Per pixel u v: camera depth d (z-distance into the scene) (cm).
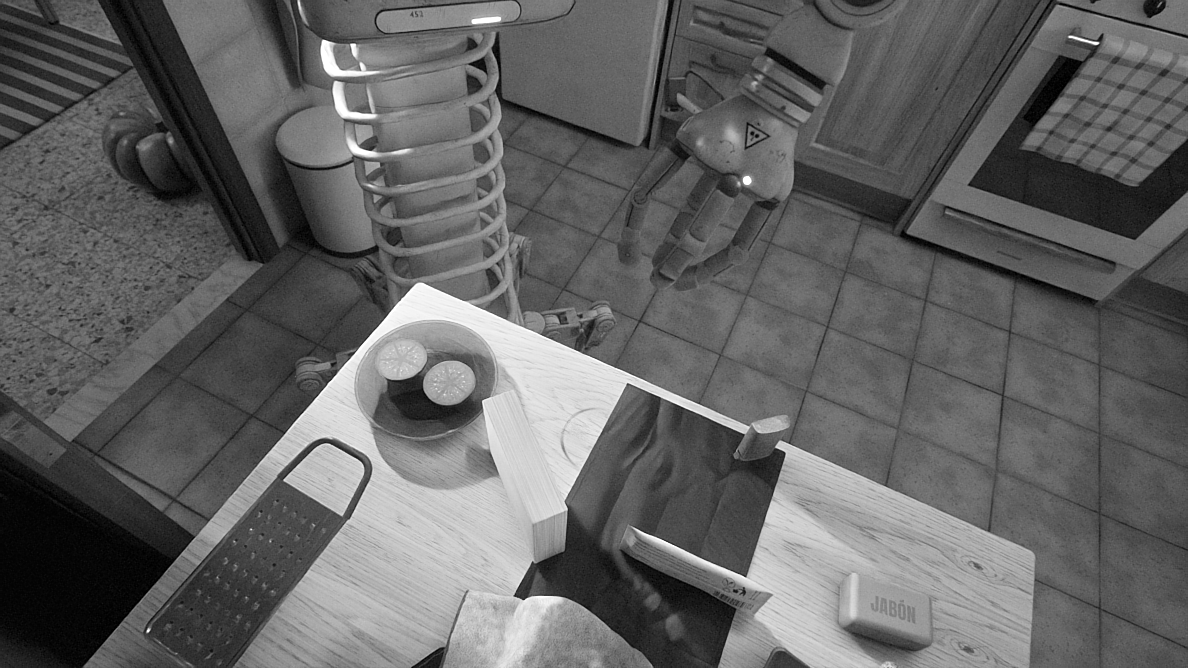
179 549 80.6
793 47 44.8
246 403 163.1
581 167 224.0
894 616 65.3
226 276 186.8
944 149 184.4
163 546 77.6
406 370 80.0
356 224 183.7
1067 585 147.4
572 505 74.4
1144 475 165.3
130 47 136.3
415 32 70.7
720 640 66.7
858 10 42.8
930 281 201.3
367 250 192.7
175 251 191.3
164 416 159.7
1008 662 67.1
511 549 71.1
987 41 160.3
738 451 78.1
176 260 189.3
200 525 144.5
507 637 64.3
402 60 95.4
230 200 169.8
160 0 131.8
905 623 65.0
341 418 79.4
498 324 89.2
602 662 62.2
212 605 60.6
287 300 182.9
